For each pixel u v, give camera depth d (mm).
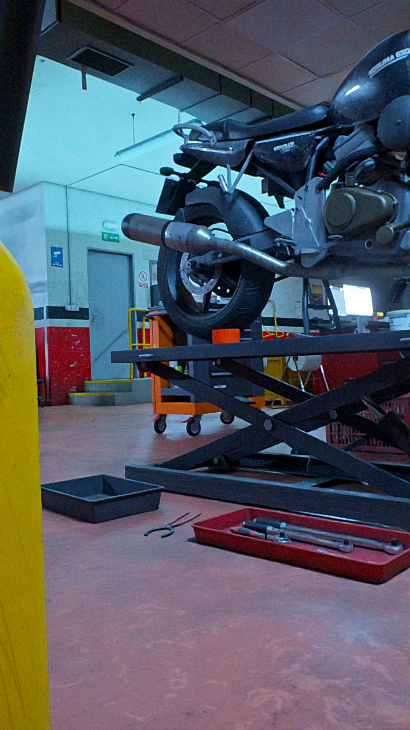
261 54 4528
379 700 889
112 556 1631
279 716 859
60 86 5971
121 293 9999
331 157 2199
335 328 2363
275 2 3865
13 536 153
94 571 1514
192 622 1189
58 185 9093
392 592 1300
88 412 7274
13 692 150
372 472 1885
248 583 1389
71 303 9167
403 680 941
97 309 9635
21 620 156
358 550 1584
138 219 2520
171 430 4825
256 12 3968
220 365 2919
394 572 1389
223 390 4543
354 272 2103
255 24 4110
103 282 9739
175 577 1448
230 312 2472
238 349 2120
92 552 1673
